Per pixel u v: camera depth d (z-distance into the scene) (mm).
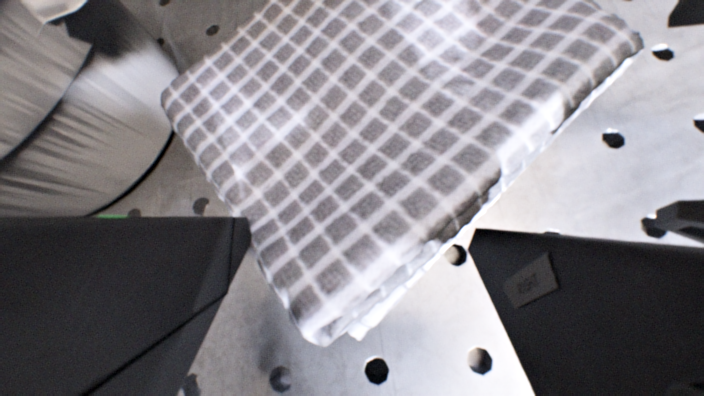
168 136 187
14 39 104
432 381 129
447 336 134
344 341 139
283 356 141
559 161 151
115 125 151
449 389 127
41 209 154
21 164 126
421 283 142
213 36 219
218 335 149
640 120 151
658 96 154
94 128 142
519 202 148
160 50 189
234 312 151
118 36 148
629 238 135
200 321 66
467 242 145
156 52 181
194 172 183
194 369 145
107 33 141
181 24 229
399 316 139
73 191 154
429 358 132
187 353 61
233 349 146
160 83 177
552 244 58
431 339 134
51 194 147
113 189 171
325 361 138
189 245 60
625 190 142
